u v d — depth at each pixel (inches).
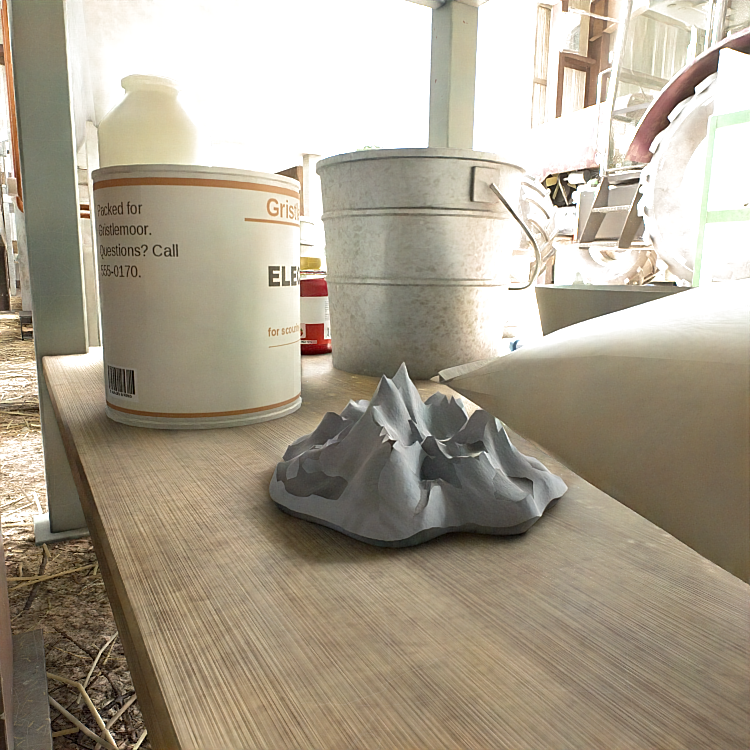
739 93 133.92
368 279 20.16
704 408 3.90
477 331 20.75
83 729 15.04
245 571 7.52
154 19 39.98
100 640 18.80
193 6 41.00
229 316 13.81
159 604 6.77
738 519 3.77
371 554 8.02
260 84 44.35
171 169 12.97
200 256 13.37
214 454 12.14
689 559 8.01
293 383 15.68
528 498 8.62
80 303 24.91
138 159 21.25
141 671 5.86
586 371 4.62
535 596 7.05
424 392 18.45
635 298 13.09
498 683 5.56
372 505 8.29
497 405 5.22
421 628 6.39
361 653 5.96
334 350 22.56
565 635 6.30
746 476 3.70
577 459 4.67
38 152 23.36
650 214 176.50
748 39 157.46
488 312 20.91
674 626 6.49
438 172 18.94
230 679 5.56
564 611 6.75
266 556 7.92
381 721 5.07
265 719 5.08
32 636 18.19
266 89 44.64
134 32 39.55
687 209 169.43
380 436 8.89
